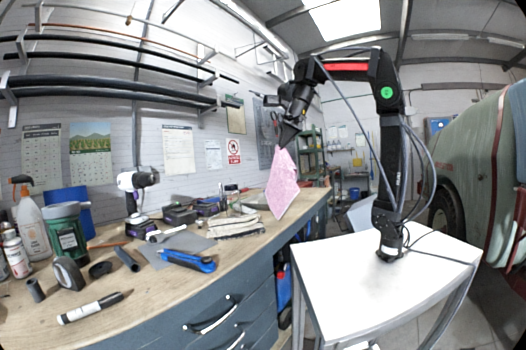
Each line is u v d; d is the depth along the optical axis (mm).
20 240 127
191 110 1029
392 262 282
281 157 465
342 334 156
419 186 1598
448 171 813
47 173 371
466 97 1737
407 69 2529
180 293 232
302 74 414
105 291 194
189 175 1013
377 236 415
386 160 292
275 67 1866
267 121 1745
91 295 170
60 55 312
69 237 218
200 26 1040
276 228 513
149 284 245
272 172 485
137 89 603
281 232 492
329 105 3799
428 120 2308
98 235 457
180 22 888
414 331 482
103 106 586
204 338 265
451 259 193
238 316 360
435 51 1774
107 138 615
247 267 355
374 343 471
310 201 795
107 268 249
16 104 193
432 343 169
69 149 461
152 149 820
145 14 662
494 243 253
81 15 339
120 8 515
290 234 537
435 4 761
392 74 237
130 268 267
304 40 2374
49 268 184
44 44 232
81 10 323
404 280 215
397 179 278
